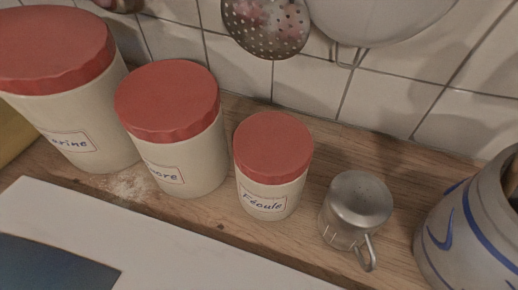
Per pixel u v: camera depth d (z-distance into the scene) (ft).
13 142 1.427
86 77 1.040
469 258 0.924
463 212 0.925
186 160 1.112
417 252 1.188
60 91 1.028
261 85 1.616
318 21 1.027
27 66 1.002
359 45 1.050
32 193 1.305
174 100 1.040
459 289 1.026
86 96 1.084
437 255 1.050
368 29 0.950
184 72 1.120
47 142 1.537
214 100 1.039
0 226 1.230
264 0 1.013
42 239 1.196
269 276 1.114
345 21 0.954
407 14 0.882
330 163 1.474
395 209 1.341
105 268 1.123
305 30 1.069
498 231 0.814
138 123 0.978
